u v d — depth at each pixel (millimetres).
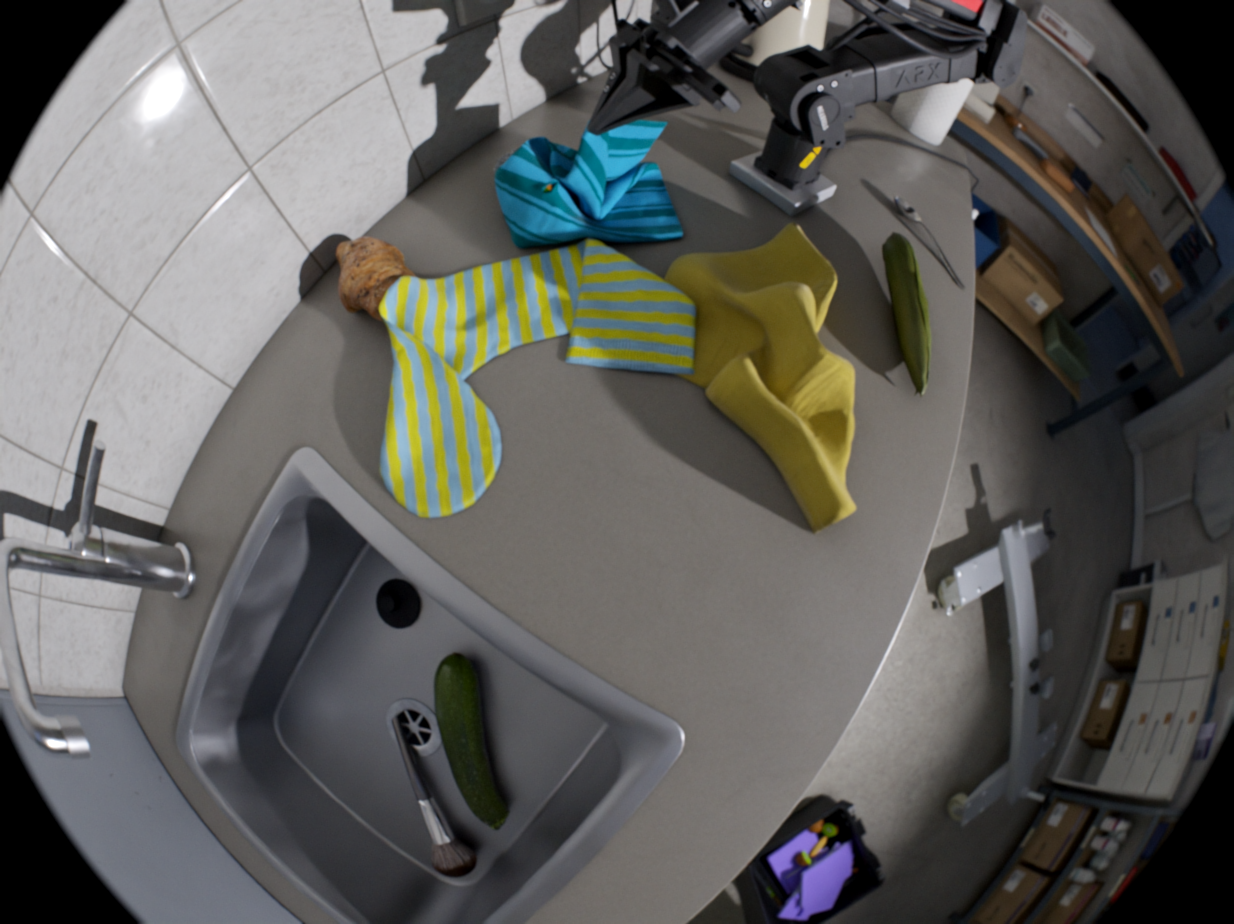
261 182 203
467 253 327
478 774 295
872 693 993
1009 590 907
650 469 270
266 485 262
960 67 172
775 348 270
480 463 267
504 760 329
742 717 222
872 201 369
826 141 270
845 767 919
